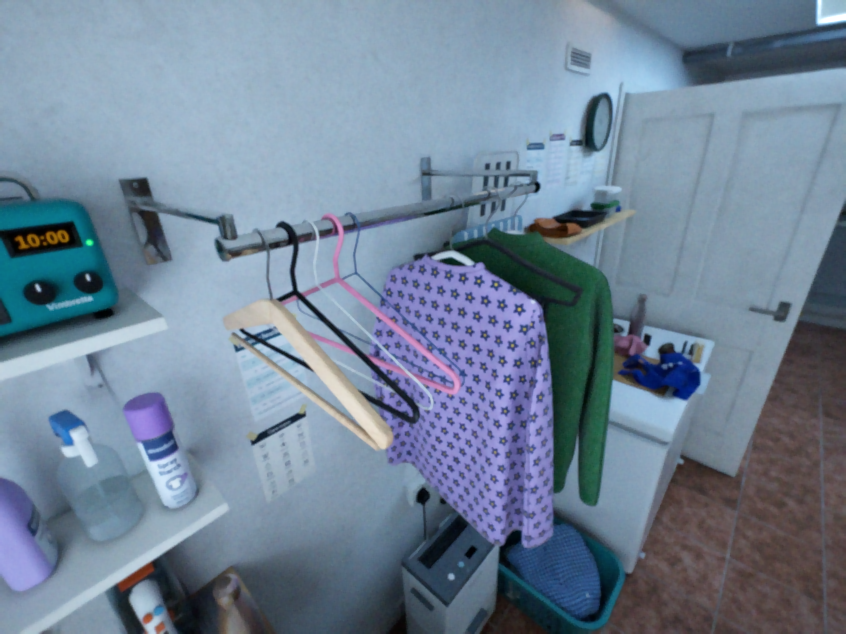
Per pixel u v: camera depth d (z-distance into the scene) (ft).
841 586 5.500
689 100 6.028
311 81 2.599
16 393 1.908
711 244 6.437
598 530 5.761
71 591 1.763
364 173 3.104
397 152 3.299
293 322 1.495
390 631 5.222
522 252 2.864
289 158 2.621
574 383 2.827
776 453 7.831
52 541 1.897
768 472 7.401
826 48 9.099
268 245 1.459
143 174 2.060
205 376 2.573
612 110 6.073
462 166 3.977
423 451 3.302
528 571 5.091
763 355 6.387
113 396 2.214
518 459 2.596
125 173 2.004
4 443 1.921
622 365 5.913
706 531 6.350
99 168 1.924
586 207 6.698
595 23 5.287
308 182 2.767
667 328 7.287
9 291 1.445
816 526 6.350
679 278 6.889
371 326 3.592
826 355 11.160
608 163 6.938
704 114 5.966
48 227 1.482
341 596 4.304
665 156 6.480
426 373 2.873
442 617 4.189
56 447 2.079
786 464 7.561
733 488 7.099
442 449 3.040
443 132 3.648
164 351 2.351
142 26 1.910
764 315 6.220
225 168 2.345
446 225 4.026
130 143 1.988
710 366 6.994
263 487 3.141
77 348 1.518
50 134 1.772
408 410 3.320
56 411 2.041
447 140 3.716
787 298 5.952
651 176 6.710
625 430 4.945
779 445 8.028
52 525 2.090
